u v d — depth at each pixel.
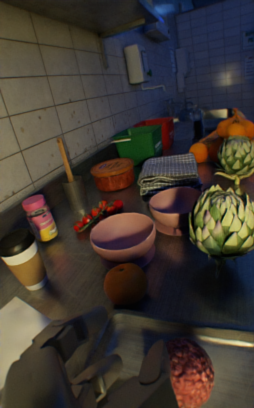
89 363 0.222
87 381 0.174
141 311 0.301
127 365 0.231
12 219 0.544
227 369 0.207
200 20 2.470
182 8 2.875
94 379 0.184
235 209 0.276
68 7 0.608
